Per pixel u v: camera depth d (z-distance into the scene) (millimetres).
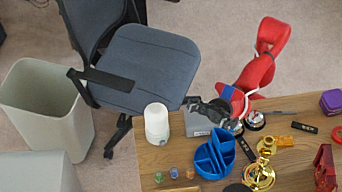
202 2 3212
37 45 3002
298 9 3173
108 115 2689
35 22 3122
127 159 2526
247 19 3117
